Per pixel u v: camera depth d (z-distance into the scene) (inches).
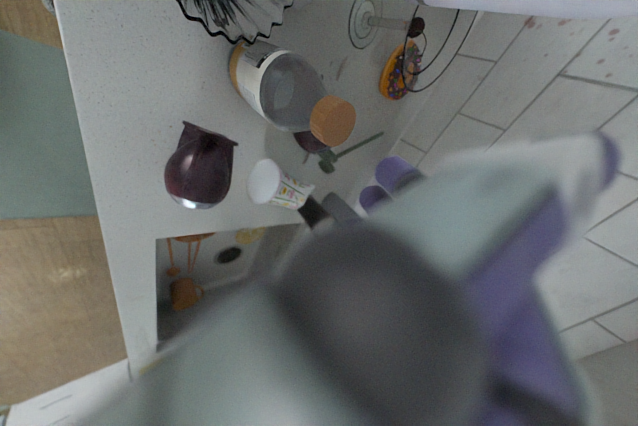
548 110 13.26
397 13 13.12
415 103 19.13
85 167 34.29
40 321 48.49
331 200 22.18
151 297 17.60
